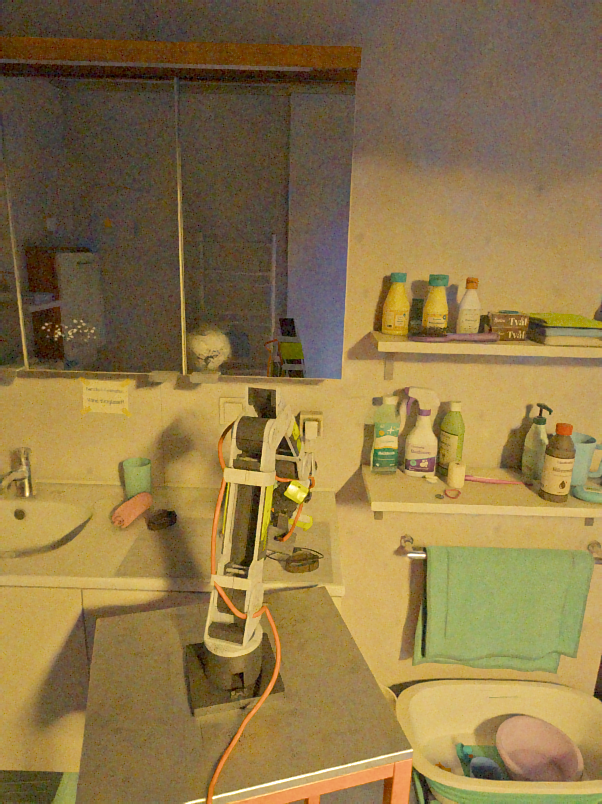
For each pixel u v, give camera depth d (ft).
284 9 4.357
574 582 5.284
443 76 4.469
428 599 5.331
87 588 3.939
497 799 4.881
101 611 3.971
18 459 4.717
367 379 5.142
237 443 2.879
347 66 3.744
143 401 5.224
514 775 5.249
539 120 4.546
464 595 5.321
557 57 4.423
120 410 5.245
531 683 5.883
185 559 4.159
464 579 5.258
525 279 4.885
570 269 4.857
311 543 4.437
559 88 4.482
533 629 5.397
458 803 4.997
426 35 4.393
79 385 5.190
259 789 2.357
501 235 4.789
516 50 4.413
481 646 5.478
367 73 4.469
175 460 5.379
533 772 5.438
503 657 5.679
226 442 5.324
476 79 4.471
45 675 4.124
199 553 4.245
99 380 5.175
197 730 2.617
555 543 5.568
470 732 5.889
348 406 5.213
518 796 4.852
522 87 4.483
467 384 5.143
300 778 2.404
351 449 5.327
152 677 2.929
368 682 2.938
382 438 4.996
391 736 2.615
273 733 2.612
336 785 2.481
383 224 4.776
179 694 2.823
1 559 4.096
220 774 2.402
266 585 3.893
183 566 4.067
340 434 5.288
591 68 4.441
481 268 4.864
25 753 4.322
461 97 4.507
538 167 4.641
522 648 5.465
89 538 4.422
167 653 3.104
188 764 2.444
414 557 5.277
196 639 3.221
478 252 4.829
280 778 2.392
